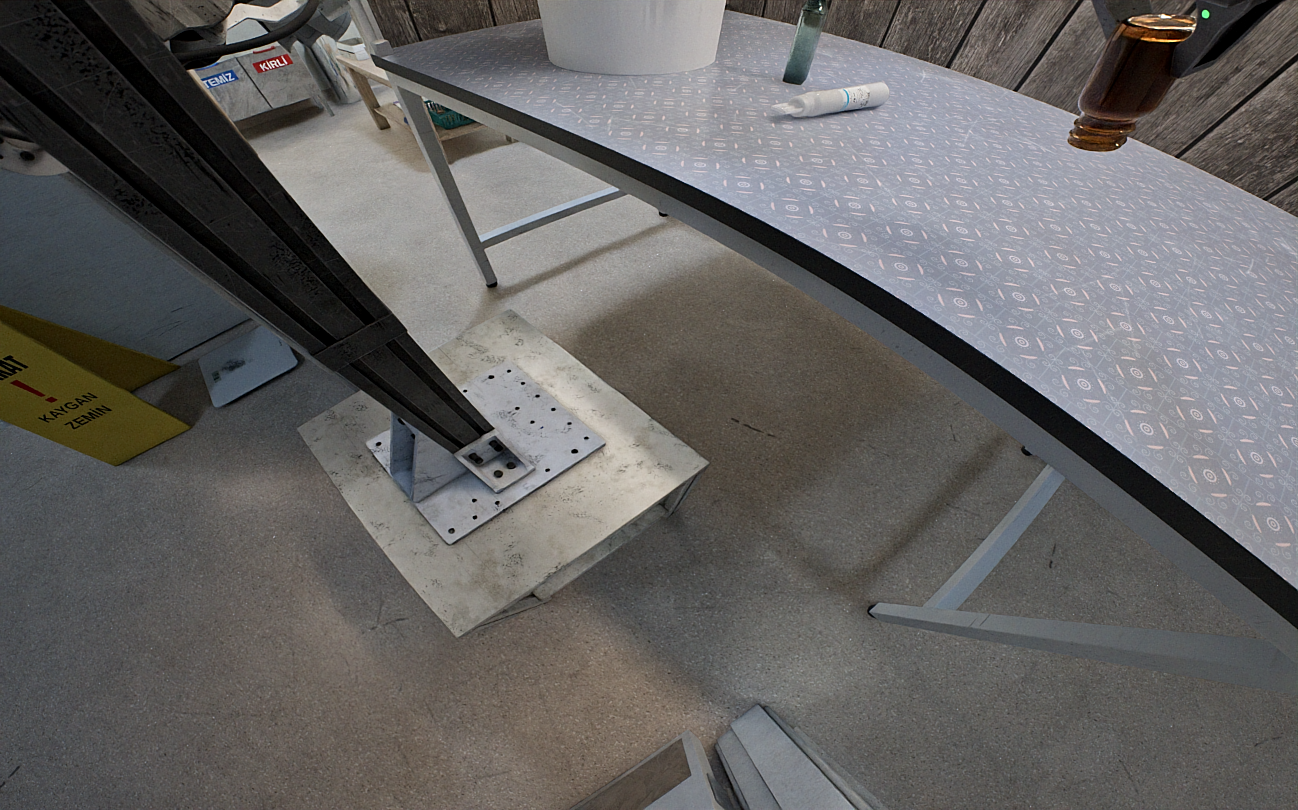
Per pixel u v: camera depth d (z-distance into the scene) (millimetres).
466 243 1155
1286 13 305
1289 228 402
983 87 574
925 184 383
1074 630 410
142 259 940
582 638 850
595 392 619
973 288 304
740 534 967
